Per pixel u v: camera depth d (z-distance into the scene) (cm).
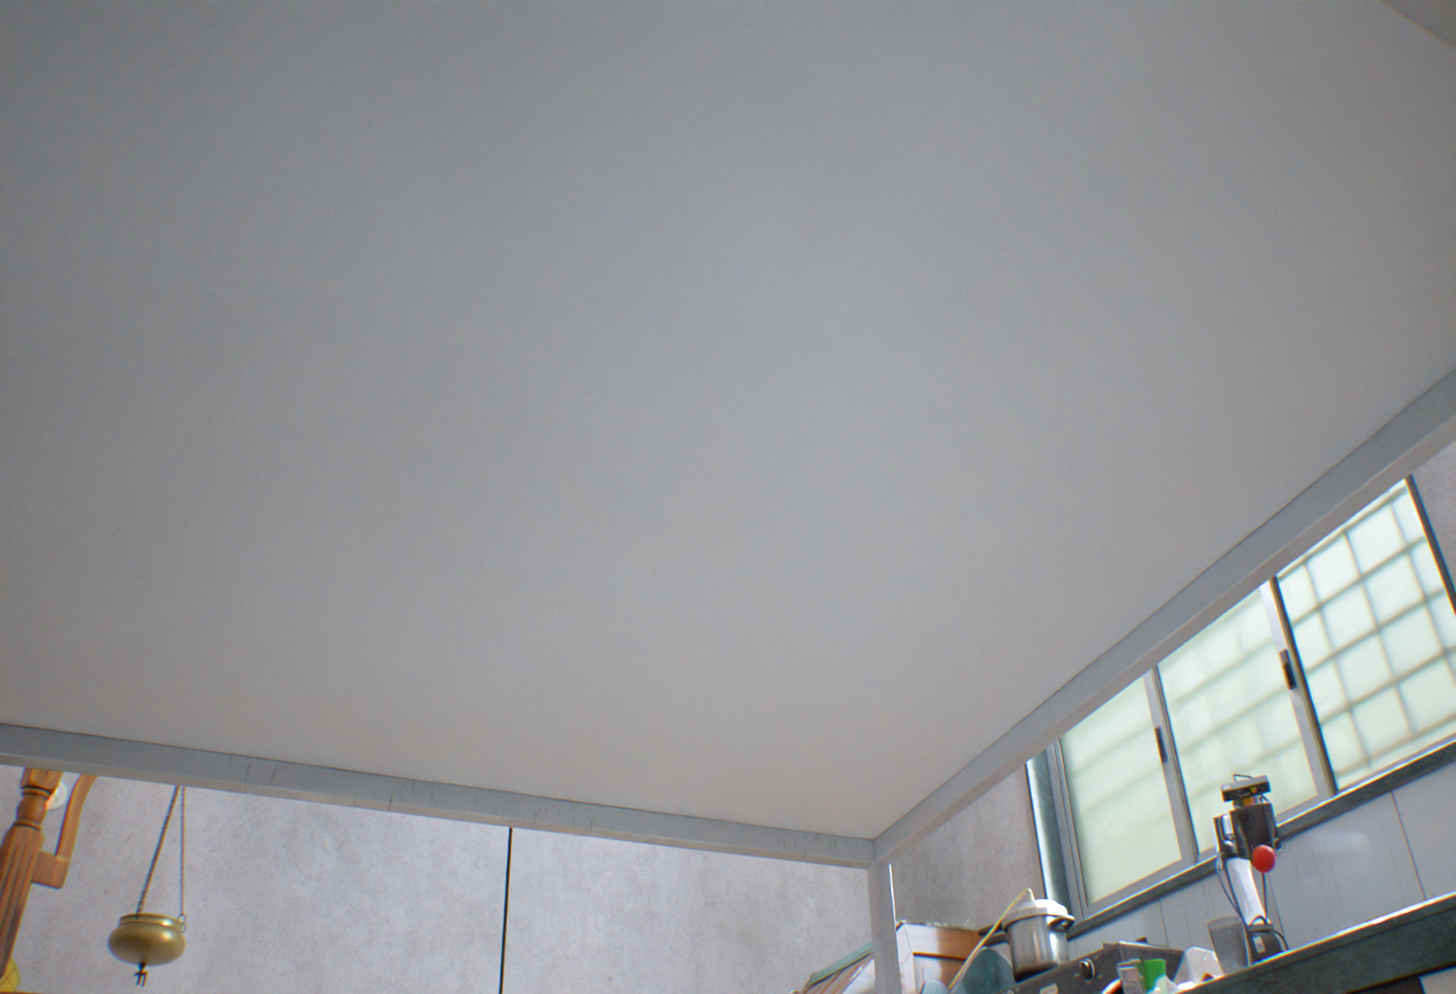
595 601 105.6
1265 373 83.6
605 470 89.4
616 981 425.8
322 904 386.9
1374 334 80.6
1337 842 285.3
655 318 76.0
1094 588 108.4
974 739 136.5
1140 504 97.0
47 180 64.2
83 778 318.6
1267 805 262.5
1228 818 286.3
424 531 94.9
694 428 85.7
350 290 72.4
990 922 420.9
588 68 60.4
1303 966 219.5
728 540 98.4
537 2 57.1
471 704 121.9
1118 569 105.7
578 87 61.3
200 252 69.1
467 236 69.4
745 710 126.5
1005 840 420.0
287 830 391.7
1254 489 96.0
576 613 107.2
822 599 107.4
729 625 110.6
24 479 86.4
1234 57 61.6
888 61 60.9
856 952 424.6
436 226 68.6
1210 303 77.3
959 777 143.9
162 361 76.7
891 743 136.1
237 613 104.2
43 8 55.9
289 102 61.0
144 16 56.5
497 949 409.4
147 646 108.3
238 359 77.0
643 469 89.5
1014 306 76.7
